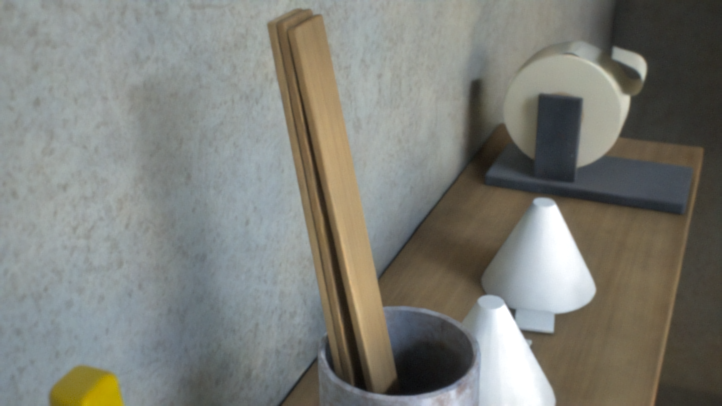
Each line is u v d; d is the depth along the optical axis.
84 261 0.375
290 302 0.575
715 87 1.849
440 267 0.735
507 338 0.547
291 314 0.579
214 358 0.493
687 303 2.066
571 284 0.673
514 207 0.832
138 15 0.384
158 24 0.398
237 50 0.465
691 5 1.803
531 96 0.842
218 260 0.480
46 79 0.338
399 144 0.724
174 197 0.431
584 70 0.813
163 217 0.425
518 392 0.547
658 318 0.663
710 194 1.943
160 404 0.448
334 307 0.378
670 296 0.690
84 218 0.371
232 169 0.479
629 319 0.662
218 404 0.505
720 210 1.949
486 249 0.761
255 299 0.528
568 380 0.598
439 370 0.424
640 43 1.871
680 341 2.111
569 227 0.795
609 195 0.831
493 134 0.998
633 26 1.862
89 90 0.362
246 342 0.526
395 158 0.721
